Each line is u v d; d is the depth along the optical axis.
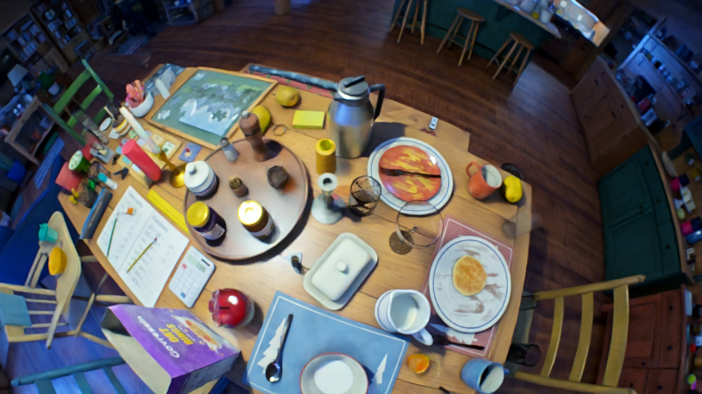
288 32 2.334
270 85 0.826
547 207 1.633
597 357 1.098
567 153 1.955
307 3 2.780
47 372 0.208
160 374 0.264
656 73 0.993
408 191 0.684
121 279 0.510
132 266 0.527
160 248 0.563
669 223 0.756
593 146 1.900
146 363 0.261
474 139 1.826
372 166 0.705
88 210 0.576
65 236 0.514
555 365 1.111
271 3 2.788
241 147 0.681
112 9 2.366
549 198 1.673
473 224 0.677
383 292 0.584
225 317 0.447
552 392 1.021
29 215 0.539
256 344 0.501
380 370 0.499
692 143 0.628
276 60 2.070
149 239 0.568
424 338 0.425
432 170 0.714
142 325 0.279
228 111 0.771
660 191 0.892
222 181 0.632
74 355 0.787
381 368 0.501
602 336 1.174
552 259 1.450
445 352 0.527
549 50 2.861
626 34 1.663
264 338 0.509
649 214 0.998
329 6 2.742
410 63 2.189
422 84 2.052
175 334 0.343
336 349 0.515
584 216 1.646
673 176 0.827
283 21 2.472
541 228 1.548
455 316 0.548
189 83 0.842
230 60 2.069
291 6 2.718
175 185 0.646
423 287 0.589
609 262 1.400
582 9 2.027
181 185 0.650
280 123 0.758
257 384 0.458
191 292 0.522
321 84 1.245
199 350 0.354
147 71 2.045
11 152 0.947
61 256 0.454
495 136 1.876
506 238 0.667
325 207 0.637
